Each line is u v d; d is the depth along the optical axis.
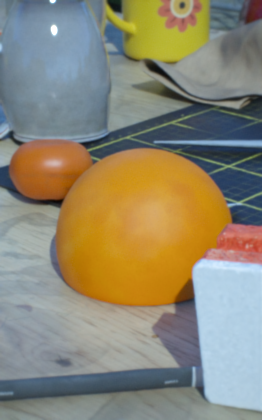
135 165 0.609
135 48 1.085
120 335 0.575
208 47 1.027
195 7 1.068
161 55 1.075
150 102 0.962
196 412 0.506
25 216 0.728
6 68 0.842
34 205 0.745
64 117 0.838
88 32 0.840
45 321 0.591
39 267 0.654
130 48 1.091
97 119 0.855
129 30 1.075
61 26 0.829
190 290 0.604
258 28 0.967
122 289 0.598
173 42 1.070
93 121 0.852
